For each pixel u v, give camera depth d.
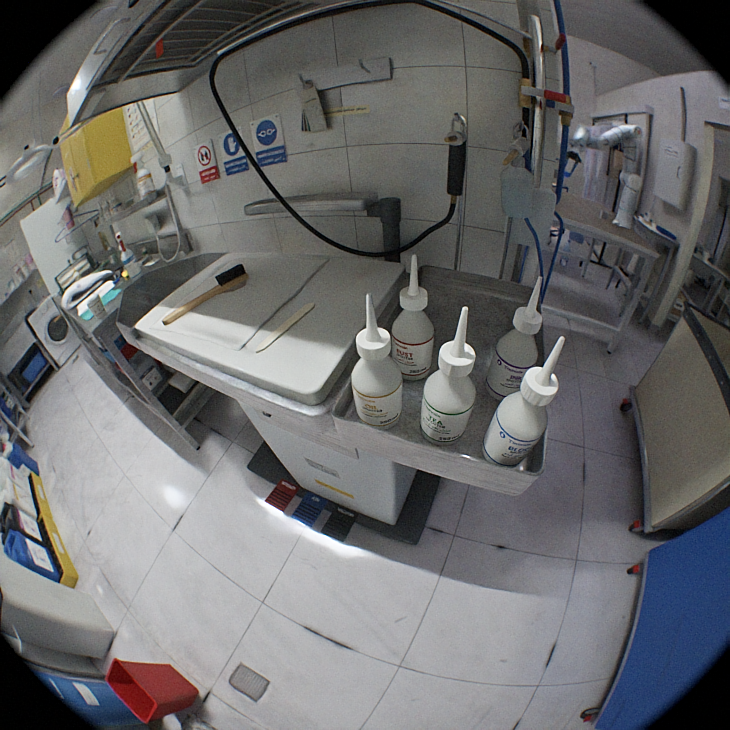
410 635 0.714
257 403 0.408
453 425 0.293
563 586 0.728
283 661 0.631
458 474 0.307
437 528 1.020
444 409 0.276
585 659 0.433
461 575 0.866
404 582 0.874
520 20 0.166
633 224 1.549
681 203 0.942
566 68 0.215
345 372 0.407
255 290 0.553
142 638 0.552
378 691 0.540
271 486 1.201
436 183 0.563
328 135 0.557
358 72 0.399
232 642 0.664
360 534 1.031
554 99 0.240
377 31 0.306
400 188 0.607
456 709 0.433
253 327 0.455
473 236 0.621
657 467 0.775
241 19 0.223
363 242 0.762
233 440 1.388
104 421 1.506
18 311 1.528
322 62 0.398
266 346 0.415
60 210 1.151
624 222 1.264
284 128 0.568
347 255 0.815
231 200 0.810
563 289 2.209
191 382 1.355
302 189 0.701
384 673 0.600
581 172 3.148
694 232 0.943
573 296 2.124
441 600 0.804
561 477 1.081
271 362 0.394
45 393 1.811
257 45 0.364
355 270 0.570
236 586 0.856
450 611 0.766
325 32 0.325
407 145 0.519
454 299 0.549
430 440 0.329
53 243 1.217
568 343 1.703
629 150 0.924
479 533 0.978
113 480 1.173
